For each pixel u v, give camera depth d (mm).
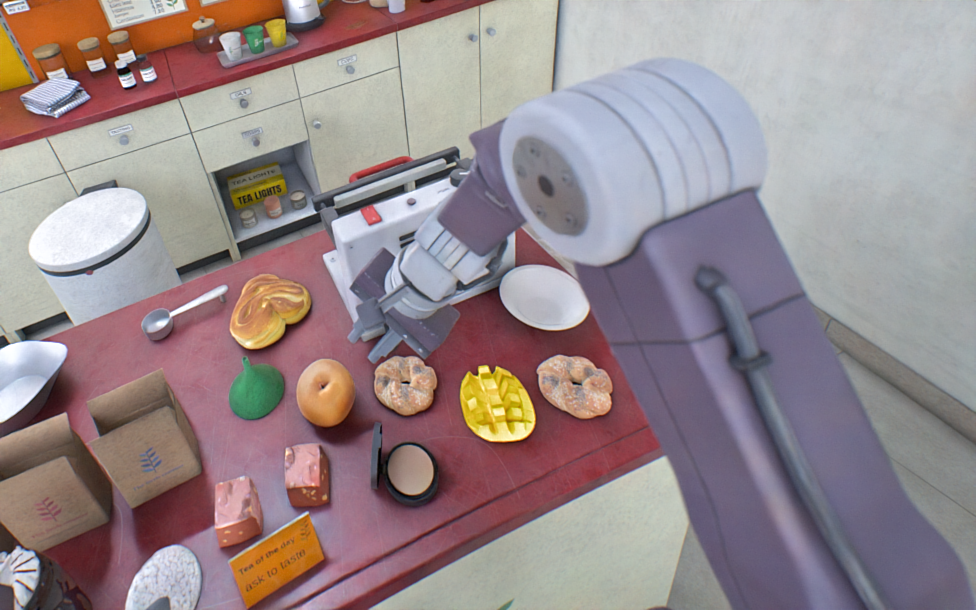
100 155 2018
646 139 254
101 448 732
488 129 363
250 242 2520
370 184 1009
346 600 678
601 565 900
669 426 286
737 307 244
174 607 696
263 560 685
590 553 864
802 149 1674
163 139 2068
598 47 2274
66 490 739
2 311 2189
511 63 2452
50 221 1787
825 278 1746
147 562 739
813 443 249
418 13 2190
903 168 1467
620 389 824
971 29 1269
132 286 1734
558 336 904
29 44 2170
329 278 1080
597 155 250
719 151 257
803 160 1682
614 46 2194
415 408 829
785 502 244
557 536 797
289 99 2165
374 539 720
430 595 747
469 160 1008
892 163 1485
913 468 1503
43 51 2058
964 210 1385
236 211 2592
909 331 1587
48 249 1671
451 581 749
